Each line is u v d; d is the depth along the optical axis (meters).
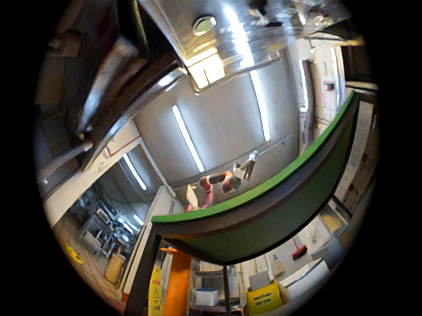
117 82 0.202
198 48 0.177
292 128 1.570
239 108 1.493
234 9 0.089
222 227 0.178
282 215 0.248
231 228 0.179
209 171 1.831
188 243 0.297
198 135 1.626
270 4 0.073
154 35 0.207
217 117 1.539
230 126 1.577
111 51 0.106
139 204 2.342
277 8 0.079
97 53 0.099
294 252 0.468
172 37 0.108
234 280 0.589
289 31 0.169
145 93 0.236
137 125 1.585
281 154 1.740
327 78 0.543
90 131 0.298
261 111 1.448
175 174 1.870
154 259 0.144
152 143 1.682
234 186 0.655
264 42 0.256
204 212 0.228
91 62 0.102
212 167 1.803
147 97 0.276
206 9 0.080
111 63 0.128
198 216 0.223
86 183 0.420
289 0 0.052
